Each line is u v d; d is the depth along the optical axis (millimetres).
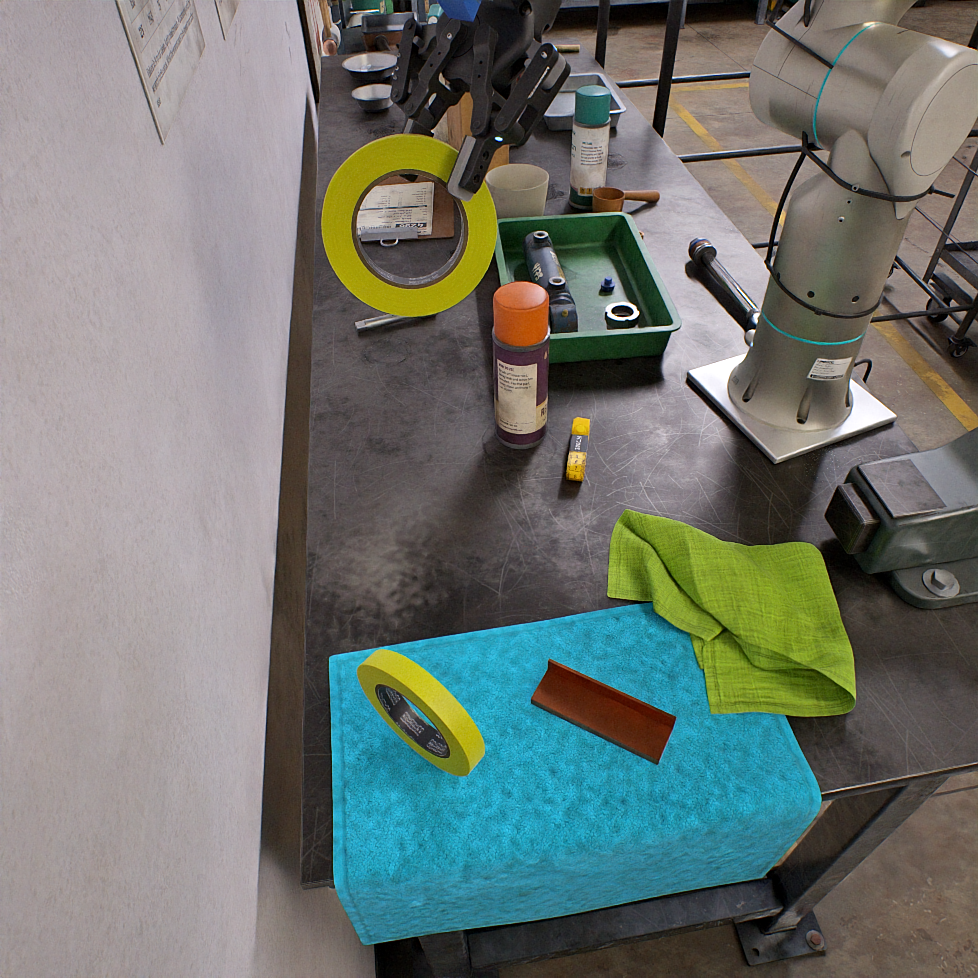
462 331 1105
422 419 967
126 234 527
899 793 854
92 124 487
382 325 1109
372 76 1878
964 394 2371
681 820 604
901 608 745
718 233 1298
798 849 1136
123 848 399
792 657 705
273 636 826
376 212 1376
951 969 1276
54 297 404
